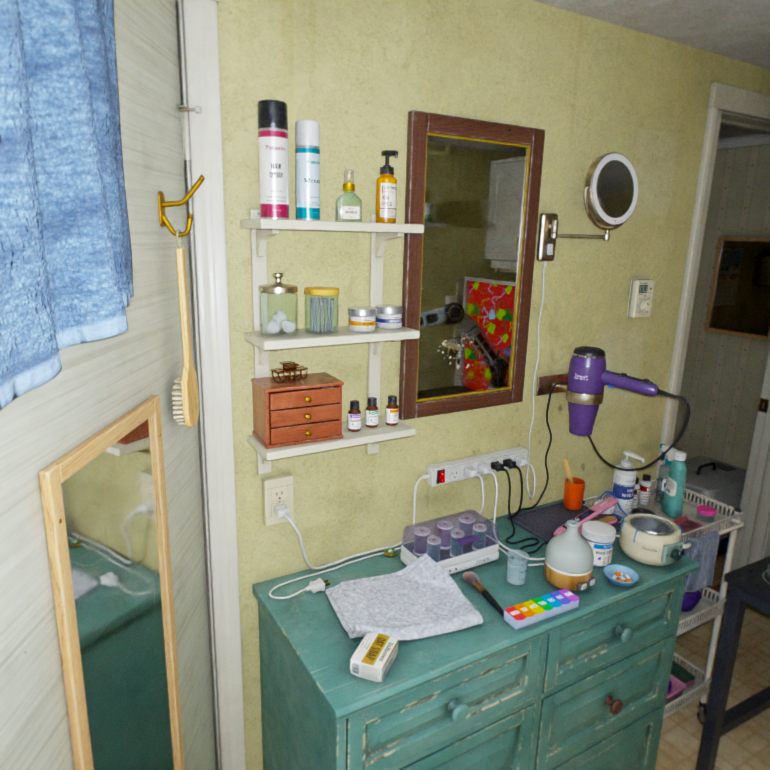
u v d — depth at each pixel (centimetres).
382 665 112.0
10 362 60.7
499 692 131.0
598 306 184.2
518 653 130.2
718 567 312.4
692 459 348.3
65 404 75.5
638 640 154.0
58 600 73.7
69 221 69.6
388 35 131.1
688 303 204.1
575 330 181.5
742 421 345.8
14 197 59.0
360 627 120.8
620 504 195.6
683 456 193.1
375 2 128.0
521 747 138.4
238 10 114.9
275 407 123.8
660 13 153.9
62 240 70.0
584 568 140.8
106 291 72.7
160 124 103.4
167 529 108.4
